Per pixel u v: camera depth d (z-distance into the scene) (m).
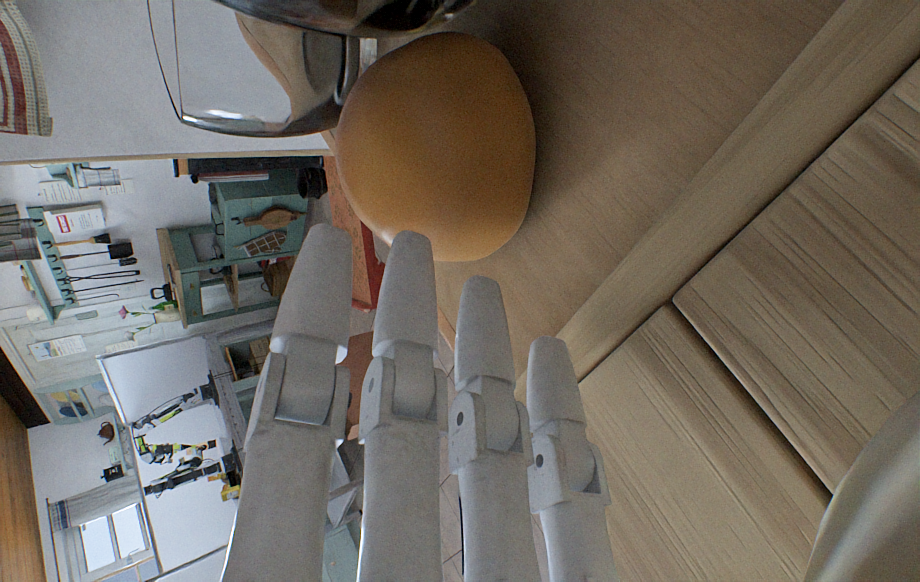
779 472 0.090
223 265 2.892
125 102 0.653
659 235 0.101
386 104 0.129
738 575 0.102
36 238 2.248
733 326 0.092
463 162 0.128
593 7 0.123
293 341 0.083
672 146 0.115
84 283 2.855
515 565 0.080
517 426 0.099
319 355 0.084
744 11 0.095
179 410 2.713
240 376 4.373
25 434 3.480
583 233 0.143
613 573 0.090
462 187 0.131
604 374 0.121
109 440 3.664
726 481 0.100
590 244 0.141
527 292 0.168
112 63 0.606
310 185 2.504
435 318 0.103
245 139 0.800
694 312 0.098
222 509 3.148
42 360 3.164
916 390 0.070
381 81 0.132
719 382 0.097
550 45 0.137
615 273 0.113
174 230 2.891
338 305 0.090
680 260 0.098
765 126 0.080
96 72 0.604
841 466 0.081
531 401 0.112
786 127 0.078
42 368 3.217
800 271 0.080
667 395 0.107
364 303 1.889
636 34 0.116
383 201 0.138
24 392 3.261
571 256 0.148
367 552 0.072
